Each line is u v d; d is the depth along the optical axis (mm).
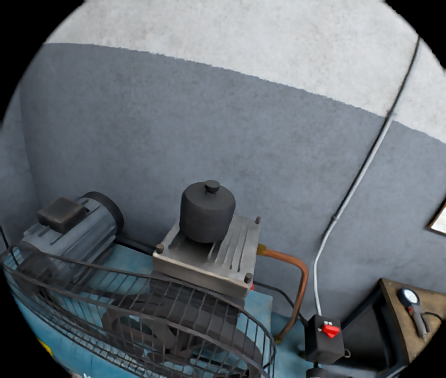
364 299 968
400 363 600
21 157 932
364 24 495
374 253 832
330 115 630
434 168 629
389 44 503
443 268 799
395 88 553
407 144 617
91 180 945
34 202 1088
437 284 845
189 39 602
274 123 675
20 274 378
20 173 950
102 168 898
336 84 586
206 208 380
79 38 646
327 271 925
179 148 782
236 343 354
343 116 623
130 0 566
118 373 567
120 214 757
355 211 762
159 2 561
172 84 676
